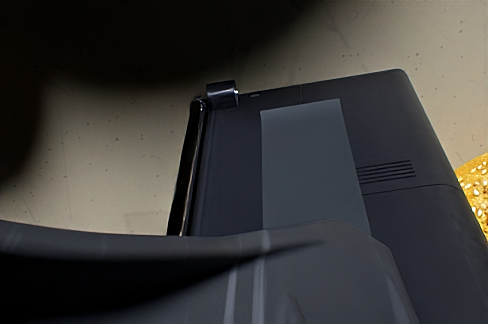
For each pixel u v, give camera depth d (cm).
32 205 22.6
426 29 19.2
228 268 8.1
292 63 19.8
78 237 5.6
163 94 20.4
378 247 11.3
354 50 19.6
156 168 21.7
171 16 19.1
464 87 20.1
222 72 20.0
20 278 5.2
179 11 19.0
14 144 21.4
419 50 19.5
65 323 6.1
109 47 19.6
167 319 6.9
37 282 5.4
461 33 19.2
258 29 19.3
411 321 9.7
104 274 5.9
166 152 21.4
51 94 20.4
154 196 22.3
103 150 21.4
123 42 19.5
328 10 19.0
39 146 21.4
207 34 19.4
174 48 19.6
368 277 10.1
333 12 19.0
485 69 19.8
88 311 6.3
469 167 20.3
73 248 5.4
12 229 5.0
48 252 5.2
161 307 7.0
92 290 6.1
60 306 6.0
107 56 19.8
